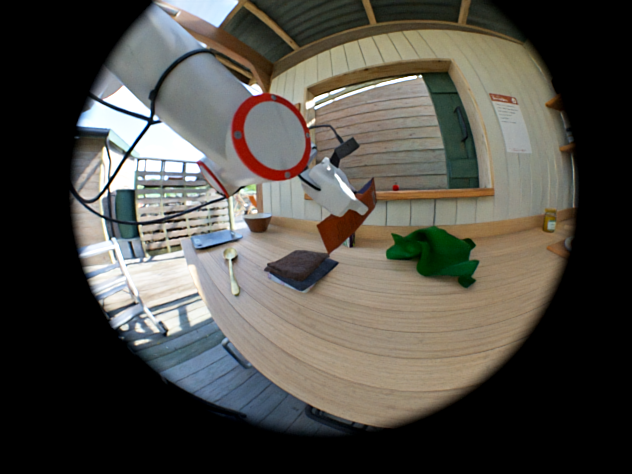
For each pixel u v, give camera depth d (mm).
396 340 89
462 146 399
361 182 1315
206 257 296
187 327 320
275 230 669
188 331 292
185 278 870
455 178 427
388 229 474
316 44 648
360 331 120
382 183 1214
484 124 262
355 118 1325
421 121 997
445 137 441
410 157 1078
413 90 991
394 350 73
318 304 187
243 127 75
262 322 131
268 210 822
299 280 234
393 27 378
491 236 246
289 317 152
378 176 1228
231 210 2176
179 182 1562
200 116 60
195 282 173
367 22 467
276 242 502
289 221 712
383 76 539
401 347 75
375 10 346
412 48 365
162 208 1236
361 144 1309
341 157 229
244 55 590
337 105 1418
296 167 115
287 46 755
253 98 78
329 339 110
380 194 478
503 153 225
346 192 169
